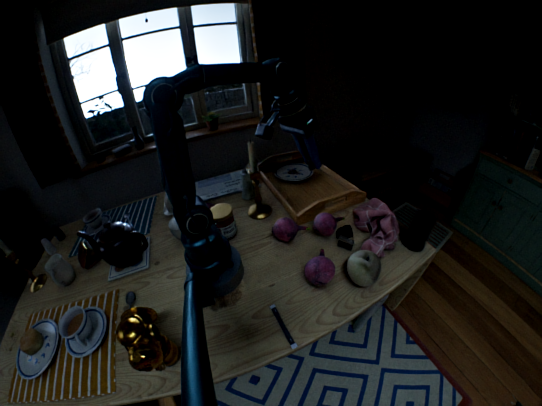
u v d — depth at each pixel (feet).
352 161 5.480
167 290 1.497
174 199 1.019
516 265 2.973
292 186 2.708
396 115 6.097
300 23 3.153
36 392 0.542
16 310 1.044
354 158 5.652
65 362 0.822
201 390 0.318
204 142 4.109
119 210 2.584
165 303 1.391
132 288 1.495
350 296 1.363
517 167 2.700
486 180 3.593
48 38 1.800
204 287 1.131
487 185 3.592
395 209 5.892
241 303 1.398
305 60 3.980
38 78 1.725
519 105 2.565
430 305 3.180
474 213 4.121
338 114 5.125
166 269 1.687
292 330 1.199
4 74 1.304
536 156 2.328
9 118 1.682
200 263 1.335
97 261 1.721
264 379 2.561
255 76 1.030
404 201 6.222
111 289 1.467
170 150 0.895
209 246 1.221
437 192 5.541
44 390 0.584
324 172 2.988
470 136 4.539
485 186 3.653
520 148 2.905
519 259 2.893
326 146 5.536
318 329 1.185
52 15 1.605
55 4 1.518
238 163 4.713
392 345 2.727
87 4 1.867
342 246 1.763
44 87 1.888
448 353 2.296
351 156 5.787
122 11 2.282
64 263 1.421
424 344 2.585
